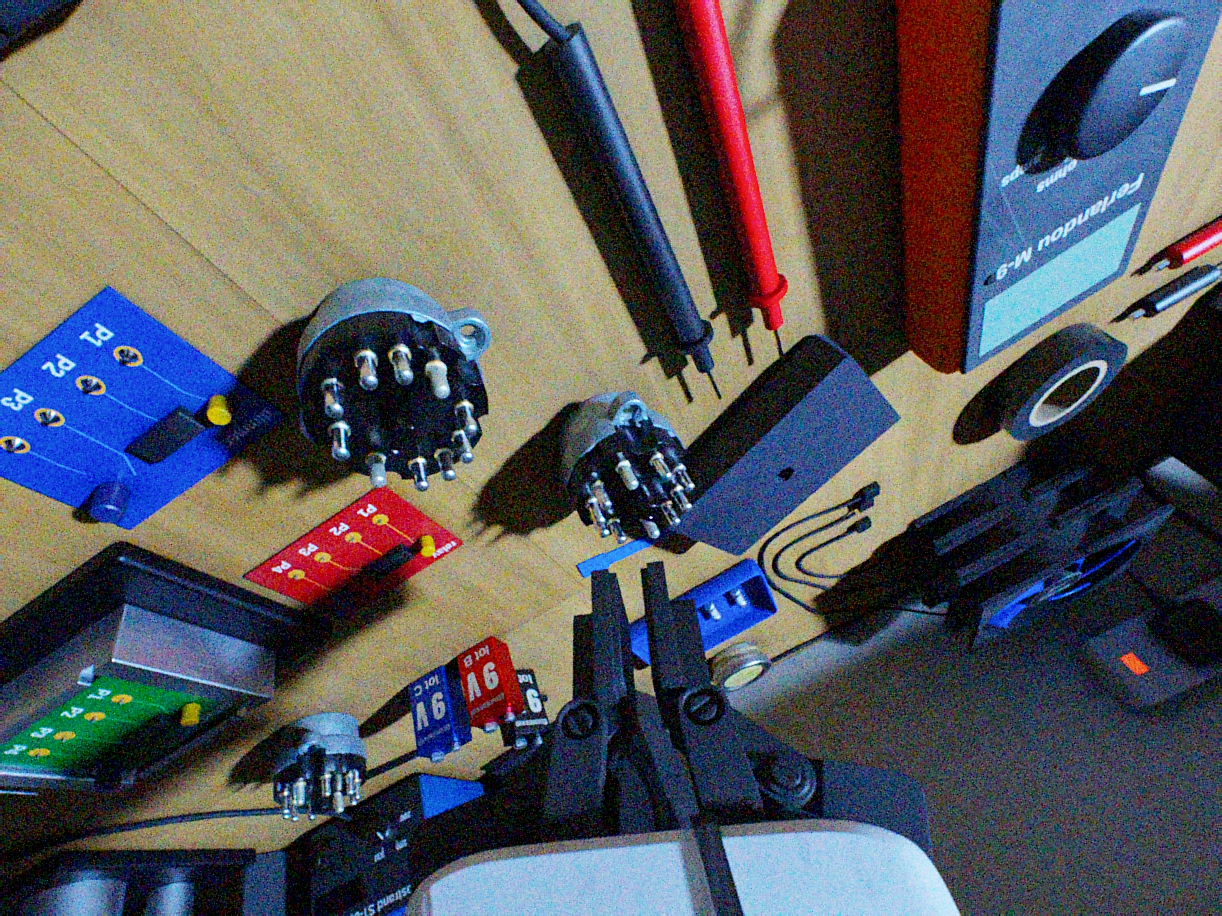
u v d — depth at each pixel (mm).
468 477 215
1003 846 408
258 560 210
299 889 436
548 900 95
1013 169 153
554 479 232
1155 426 409
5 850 304
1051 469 379
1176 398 385
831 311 214
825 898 88
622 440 185
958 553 385
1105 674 412
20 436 147
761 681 535
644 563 307
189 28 105
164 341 142
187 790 323
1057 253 185
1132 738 405
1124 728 410
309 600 234
